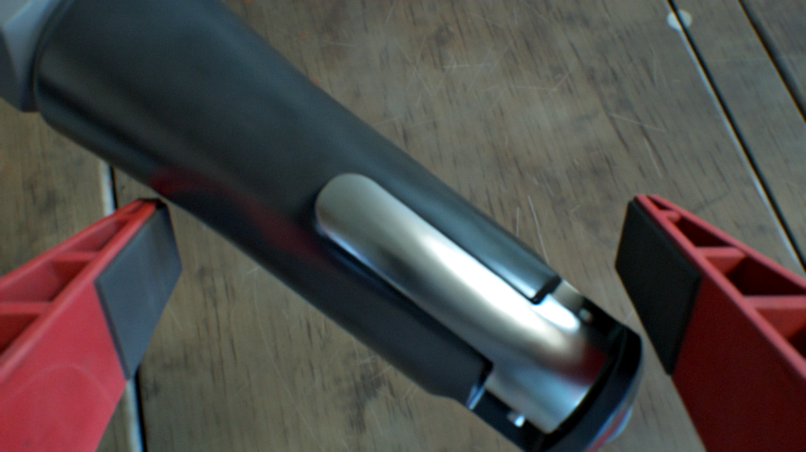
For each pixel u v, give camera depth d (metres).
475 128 0.274
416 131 0.278
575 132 0.267
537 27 0.285
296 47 0.300
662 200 0.107
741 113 0.259
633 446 0.227
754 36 0.268
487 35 0.287
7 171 0.303
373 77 0.289
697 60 0.270
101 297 0.086
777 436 0.068
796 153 0.251
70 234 0.287
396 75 0.288
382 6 0.300
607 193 0.256
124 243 0.094
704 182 0.252
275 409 0.249
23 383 0.068
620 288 0.244
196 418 0.253
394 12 0.298
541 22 0.285
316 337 0.256
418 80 0.285
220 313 0.265
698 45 0.271
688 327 0.089
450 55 0.287
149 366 0.263
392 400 0.244
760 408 0.071
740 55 0.267
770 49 0.266
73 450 0.079
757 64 0.264
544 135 0.268
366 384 0.247
